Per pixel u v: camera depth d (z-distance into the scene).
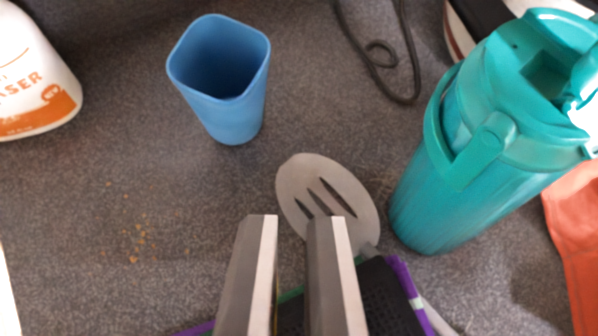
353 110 0.443
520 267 0.397
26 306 0.377
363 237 0.396
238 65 0.401
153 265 0.391
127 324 0.374
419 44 0.470
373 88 0.452
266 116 0.439
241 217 0.406
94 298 0.381
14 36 0.333
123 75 0.451
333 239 0.108
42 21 0.413
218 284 0.387
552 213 0.405
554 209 0.405
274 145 0.430
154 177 0.417
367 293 0.359
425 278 0.392
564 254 0.398
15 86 0.361
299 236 0.402
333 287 0.090
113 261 0.391
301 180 0.409
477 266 0.396
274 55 0.462
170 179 0.417
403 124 0.440
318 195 0.409
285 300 0.365
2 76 0.346
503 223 0.409
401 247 0.400
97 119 0.435
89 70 0.452
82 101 0.441
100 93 0.444
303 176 0.409
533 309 0.385
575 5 0.304
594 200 0.414
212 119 0.373
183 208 0.408
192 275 0.389
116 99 0.442
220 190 0.414
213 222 0.404
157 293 0.383
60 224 0.401
